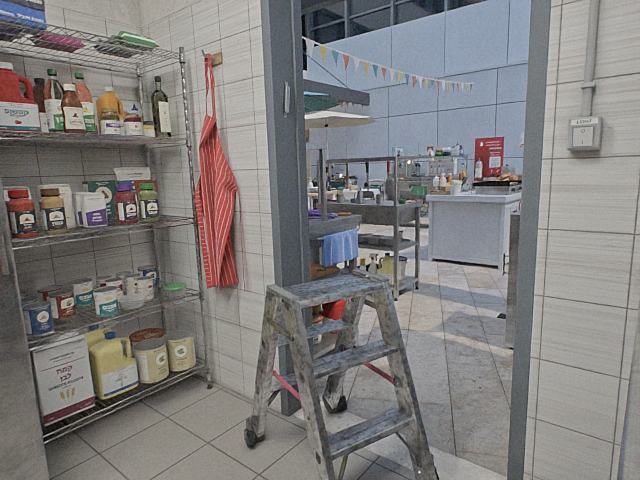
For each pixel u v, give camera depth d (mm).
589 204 1127
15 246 1938
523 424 1326
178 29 2111
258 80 1820
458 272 4660
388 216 3690
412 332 3022
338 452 1340
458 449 1766
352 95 10269
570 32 1095
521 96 8664
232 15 1858
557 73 1127
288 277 1950
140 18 2307
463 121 9477
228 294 2188
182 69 2037
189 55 2088
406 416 1520
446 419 1976
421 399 2152
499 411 2026
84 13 2085
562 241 1181
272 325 1528
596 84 1077
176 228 2400
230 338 2236
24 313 1667
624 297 1110
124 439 1904
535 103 1168
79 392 1837
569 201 1155
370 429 1451
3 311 1298
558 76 1126
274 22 1750
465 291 3956
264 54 1771
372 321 3262
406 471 1648
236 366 2241
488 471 1631
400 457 1725
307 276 2059
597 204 1116
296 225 1964
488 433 1864
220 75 1968
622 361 1135
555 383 1250
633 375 569
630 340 1116
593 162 1107
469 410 2043
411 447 1500
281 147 1843
